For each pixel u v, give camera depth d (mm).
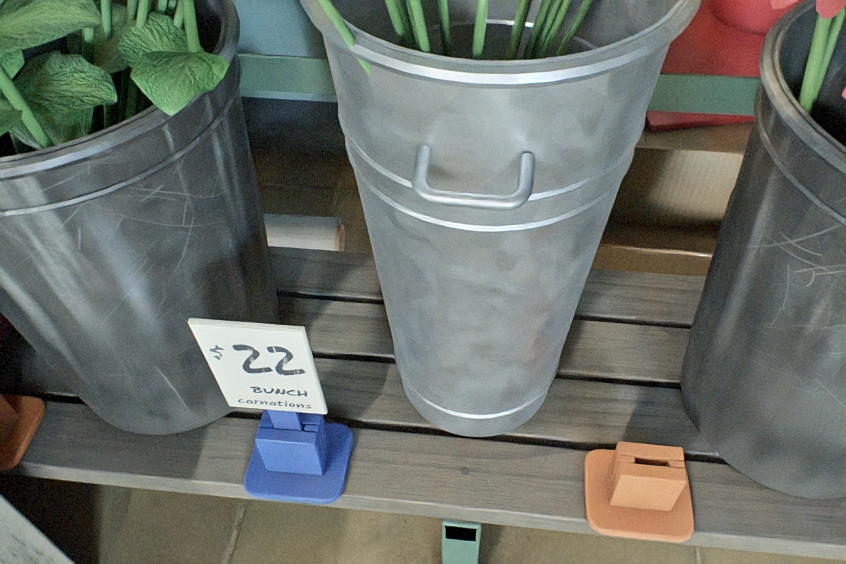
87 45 361
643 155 784
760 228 371
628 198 832
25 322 413
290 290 612
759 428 447
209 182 385
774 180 350
